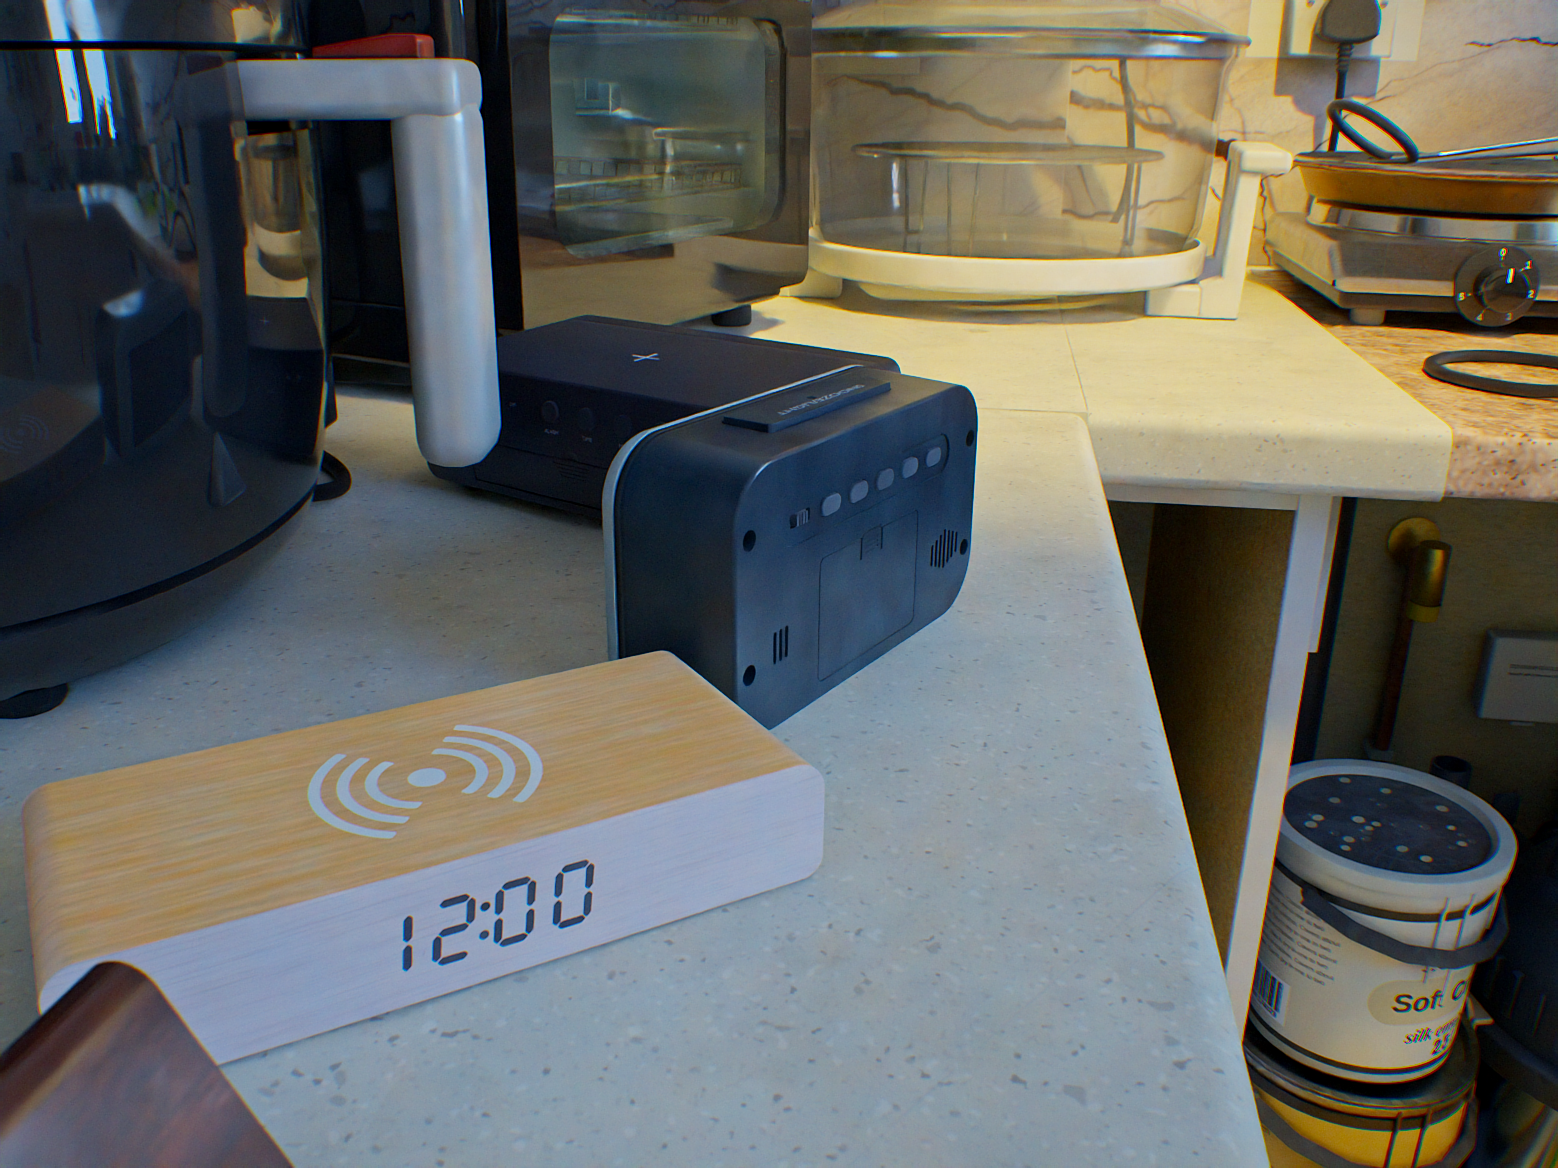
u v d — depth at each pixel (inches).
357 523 20.18
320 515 20.54
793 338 34.40
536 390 19.56
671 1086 8.99
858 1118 8.72
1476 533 50.66
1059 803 12.54
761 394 15.08
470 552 18.99
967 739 13.75
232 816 10.06
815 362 19.97
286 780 10.58
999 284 35.71
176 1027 5.29
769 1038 9.45
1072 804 12.53
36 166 11.71
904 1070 9.15
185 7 12.93
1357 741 54.35
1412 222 38.10
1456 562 51.17
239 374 14.38
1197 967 10.24
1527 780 53.76
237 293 14.12
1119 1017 9.67
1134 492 28.97
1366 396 28.76
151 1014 5.22
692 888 10.69
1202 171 47.76
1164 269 36.75
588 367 19.95
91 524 13.10
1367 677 53.34
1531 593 51.11
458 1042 9.38
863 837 11.97
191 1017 8.84
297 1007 9.23
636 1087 8.98
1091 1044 9.40
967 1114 8.75
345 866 9.44
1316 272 38.67
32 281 11.92
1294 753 44.55
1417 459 26.38
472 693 12.10
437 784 10.55
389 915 9.37
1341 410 27.51
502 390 19.98
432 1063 9.17
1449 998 35.46
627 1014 9.68
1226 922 32.91
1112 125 47.71
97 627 13.72
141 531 13.62
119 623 13.93
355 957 9.34
